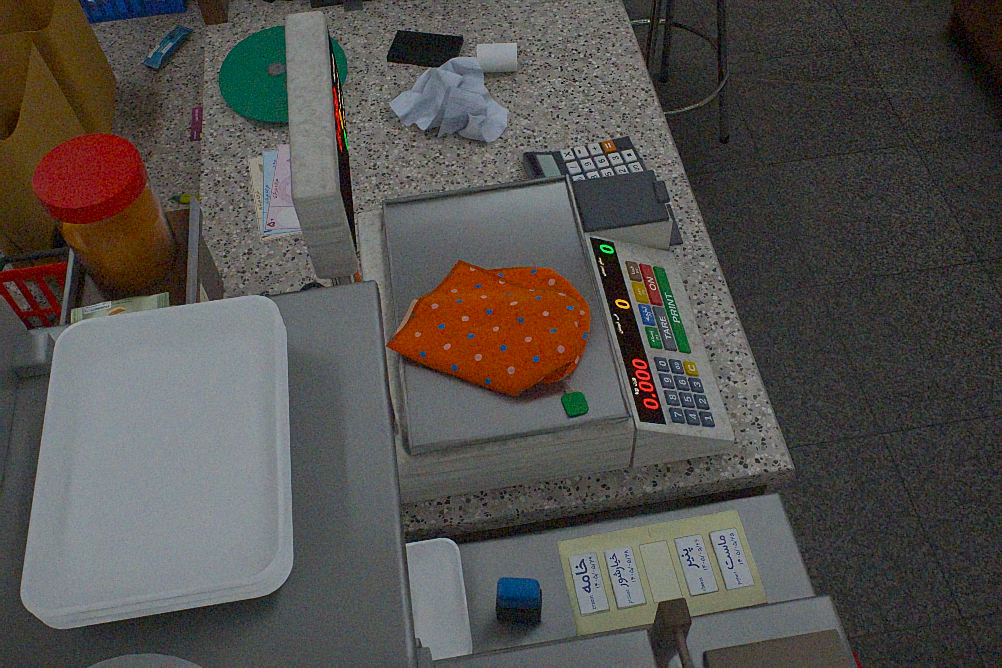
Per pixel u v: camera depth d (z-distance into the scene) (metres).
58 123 1.411
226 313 0.579
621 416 0.944
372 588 0.511
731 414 1.076
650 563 0.978
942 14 2.858
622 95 1.384
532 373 0.953
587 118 1.359
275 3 1.538
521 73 1.419
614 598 0.959
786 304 2.270
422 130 1.357
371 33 1.485
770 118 2.632
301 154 0.663
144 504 0.520
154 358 0.576
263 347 0.573
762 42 2.816
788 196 2.465
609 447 0.981
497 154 1.324
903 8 2.881
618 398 0.962
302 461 0.556
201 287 1.091
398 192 1.290
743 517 1.005
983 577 1.876
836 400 2.115
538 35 1.468
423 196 1.124
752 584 0.960
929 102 2.645
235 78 1.429
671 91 2.709
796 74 2.730
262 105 1.395
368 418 0.571
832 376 2.151
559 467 0.999
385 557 0.521
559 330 0.970
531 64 1.430
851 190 2.470
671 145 1.322
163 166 1.618
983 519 1.944
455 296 1.032
